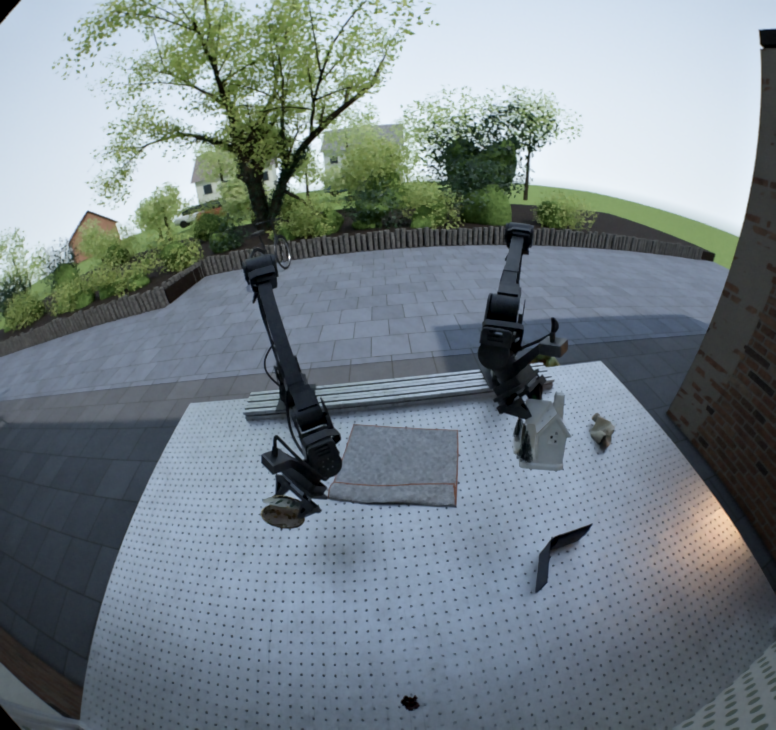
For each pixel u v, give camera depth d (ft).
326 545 2.267
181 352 10.657
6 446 5.425
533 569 2.035
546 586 1.904
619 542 2.095
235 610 1.710
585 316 12.040
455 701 1.272
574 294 14.044
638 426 3.178
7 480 4.331
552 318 1.626
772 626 0.954
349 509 2.563
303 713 1.152
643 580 1.768
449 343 10.412
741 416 4.608
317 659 1.497
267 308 2.156
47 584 2.700
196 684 1.142
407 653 1.570
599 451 2.947
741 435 4.575
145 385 8.867
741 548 1.677
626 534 2.142
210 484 2.688
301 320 12.302
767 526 3.487
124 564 1.776
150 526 2.174
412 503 2.589
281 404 3.511
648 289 15.210
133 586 1.635
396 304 13.174
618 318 11.934
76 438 6.457
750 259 3.986
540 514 2.438
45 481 4.856
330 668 1.451
